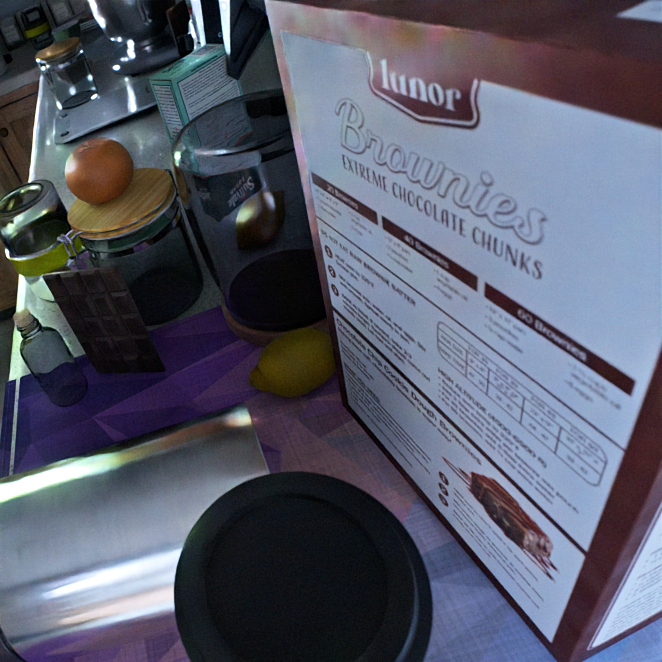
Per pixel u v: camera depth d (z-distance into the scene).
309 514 0.189
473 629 0.274
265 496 0.191
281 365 0.400
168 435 0.305
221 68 0.582
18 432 0.505
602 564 0.186
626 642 0.247
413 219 0.207
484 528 0.266
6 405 0.540
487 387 0.210
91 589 0.271
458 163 0.169
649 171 0.112
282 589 0.175
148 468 0.287
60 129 1.078
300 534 0.186
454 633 0.276
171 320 0.551
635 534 0.167
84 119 1.071
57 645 0.282
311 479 0.190
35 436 0.494
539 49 0.124
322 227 0.293
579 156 0.127
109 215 0.493
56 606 0.274
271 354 0.408
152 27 1.201
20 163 1.926
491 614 0.276
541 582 0.233
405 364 0.271
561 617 0.229
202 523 0.192
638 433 0.146
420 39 0.159
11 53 2.070
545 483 0.199
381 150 0.207
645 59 0.103
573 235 0.139
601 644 0.239
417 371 0.262
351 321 0.315
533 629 0.260
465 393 0.228
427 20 0.156
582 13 0.127
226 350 0.490
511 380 0.193
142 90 1.077
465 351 0.214
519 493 0.220
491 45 0.136
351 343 0.330
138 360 0.495
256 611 0.173
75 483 0.297
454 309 0.208
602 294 0.138
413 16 0.162
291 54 0.238
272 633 0.168
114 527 0.274
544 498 0.204
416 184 0.195
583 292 0.144
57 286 0.456
